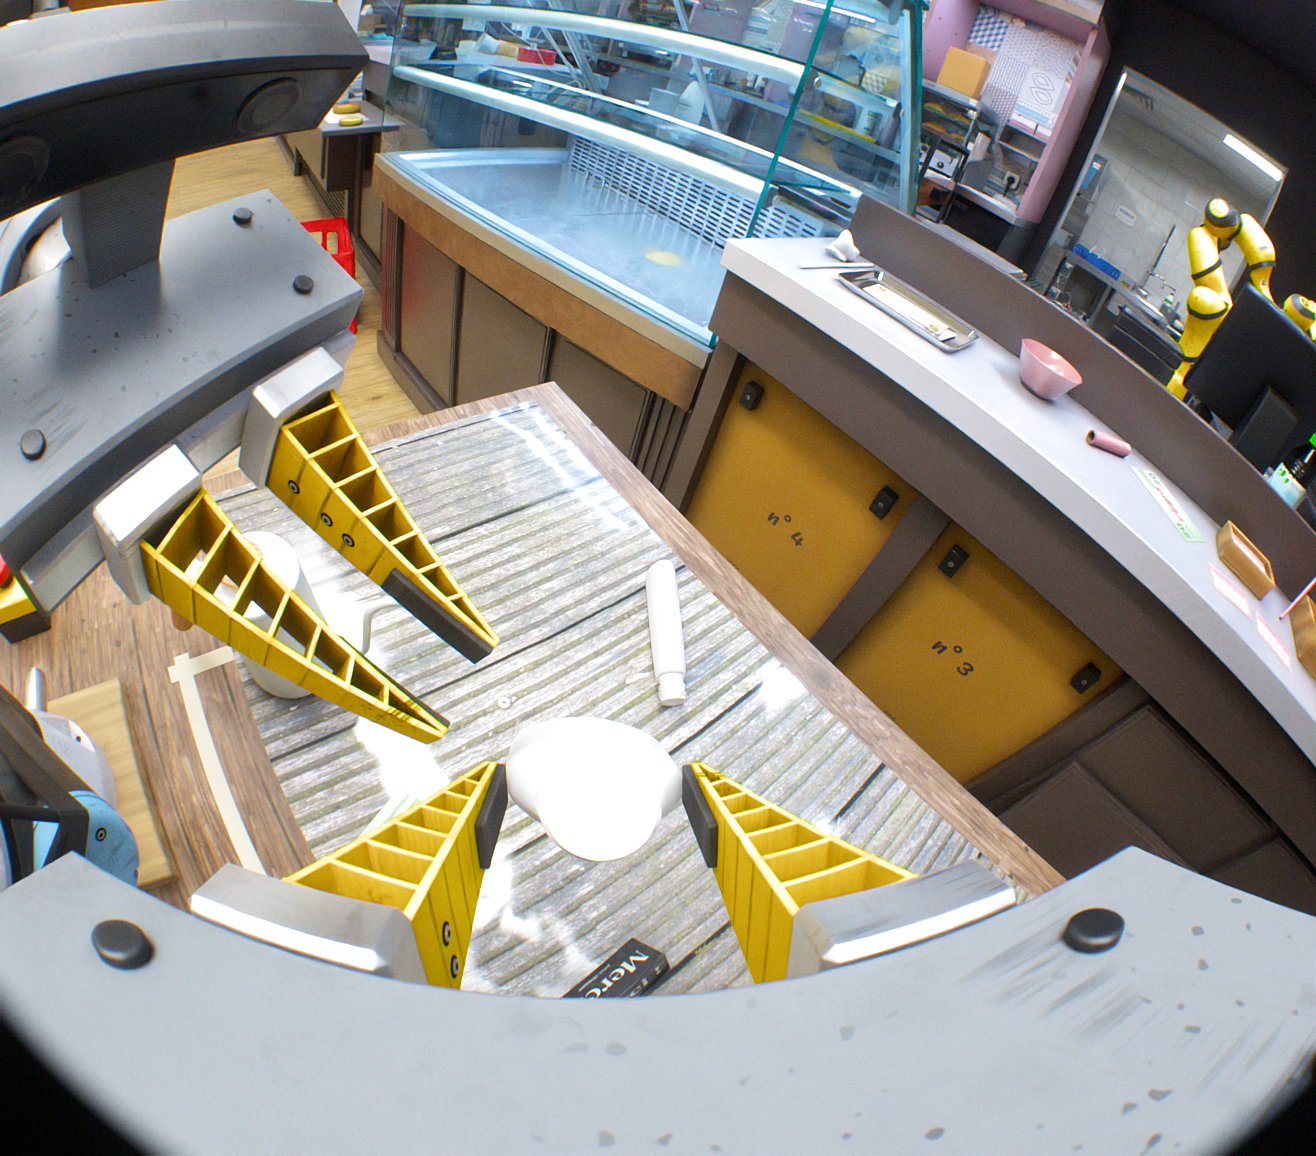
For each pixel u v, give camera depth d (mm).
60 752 168
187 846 224
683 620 552
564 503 630
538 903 307
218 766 287
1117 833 511
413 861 61
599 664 488
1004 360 713
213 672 344
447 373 1499
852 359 688
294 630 104
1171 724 478
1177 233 3804
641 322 960
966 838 412
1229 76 1389
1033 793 607
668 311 983
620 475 693
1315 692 324
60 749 170
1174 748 467
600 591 553
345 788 325
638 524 637
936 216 2389
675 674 467
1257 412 622
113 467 73
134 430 75
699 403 956
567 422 743
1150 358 755
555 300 1050
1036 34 2043
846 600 846
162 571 77
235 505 476
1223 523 551
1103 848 520
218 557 90
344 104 1616
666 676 465
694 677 504
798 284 686
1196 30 1409
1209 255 1156
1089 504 494
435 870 58
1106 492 505
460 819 78
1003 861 393
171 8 54
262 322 111
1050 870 383
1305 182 1283
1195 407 1913
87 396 68
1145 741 500
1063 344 688
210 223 110
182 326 93
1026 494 567
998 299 742
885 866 62
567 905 312
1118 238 4290
